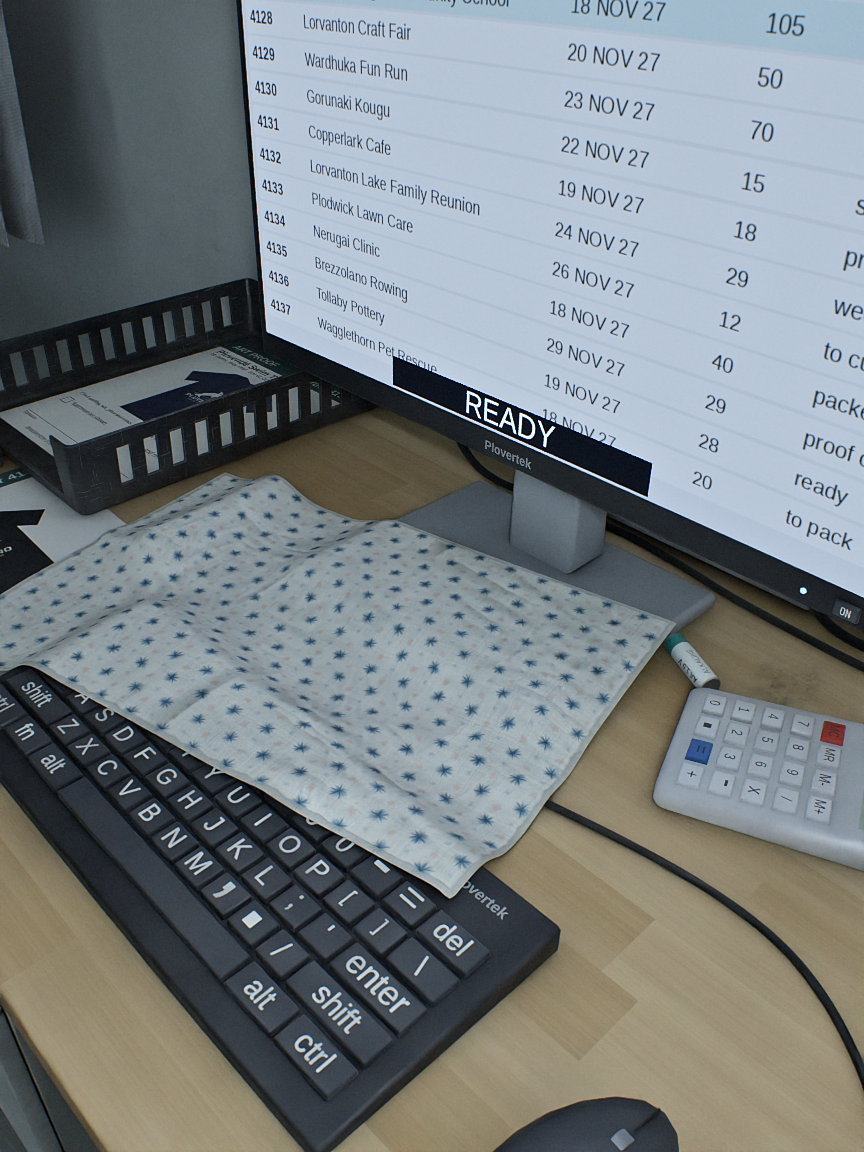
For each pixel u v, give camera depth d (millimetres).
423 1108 406
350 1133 391
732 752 558
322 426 930
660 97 473
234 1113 402
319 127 658
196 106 1108
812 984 450
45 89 1348
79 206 1404
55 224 1482
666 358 530
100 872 490
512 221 570
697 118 464
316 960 447
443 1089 412
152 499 821
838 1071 419
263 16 656
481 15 529
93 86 1253
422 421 700
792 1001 447
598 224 528
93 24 1198
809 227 445
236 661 619
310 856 493
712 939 475
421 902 467
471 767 563
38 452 879
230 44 1023
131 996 446
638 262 519
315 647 658
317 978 436
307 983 434
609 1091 412
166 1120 399
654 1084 415
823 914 487
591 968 462
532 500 708
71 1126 894
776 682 635
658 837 528
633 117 488
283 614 688
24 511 802
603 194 518
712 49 445
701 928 480
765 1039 431
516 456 644
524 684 606
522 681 609
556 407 601
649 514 581
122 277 1389
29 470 841
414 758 569
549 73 513
